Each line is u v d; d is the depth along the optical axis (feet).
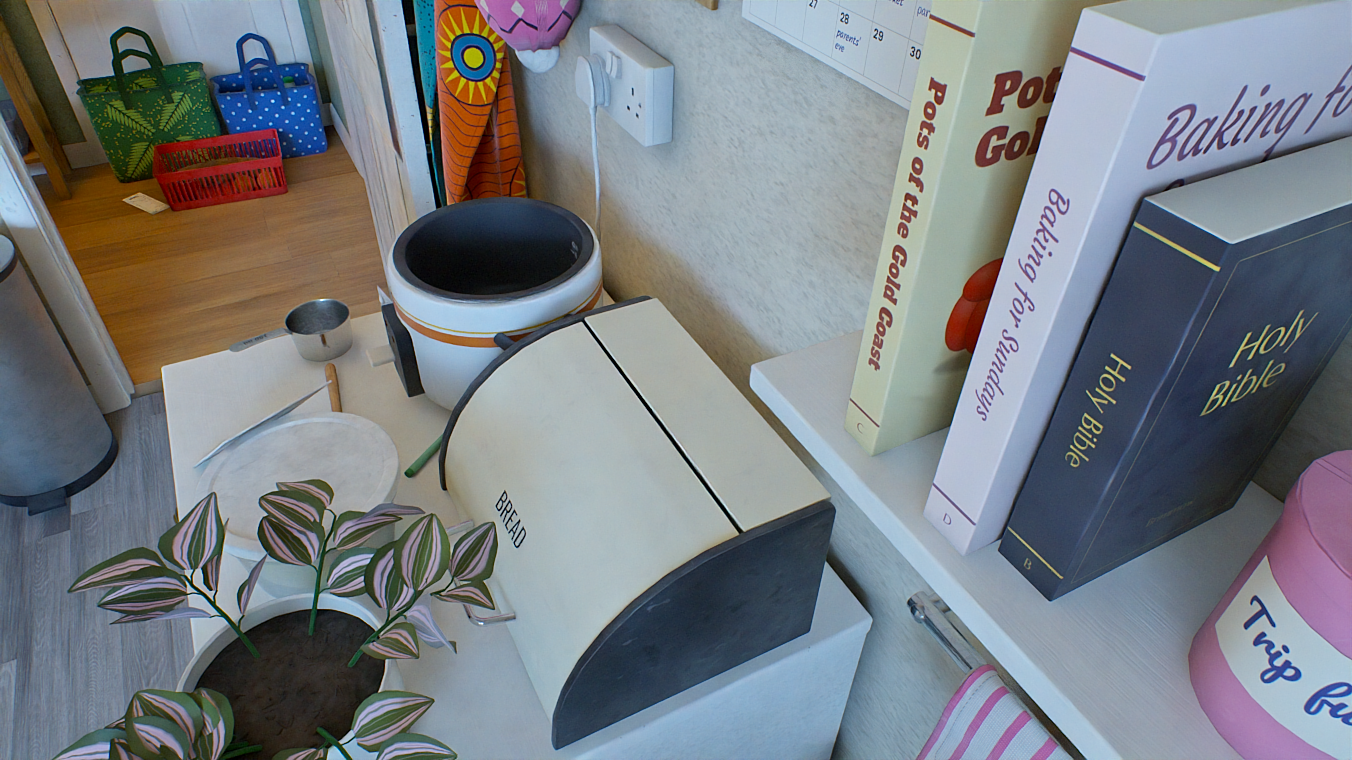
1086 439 1.145
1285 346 1.136
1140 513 1.253
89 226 10.436
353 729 1.881
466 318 2.974
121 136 10.915
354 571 2.216
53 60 10.780
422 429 3.319
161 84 10.761
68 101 11.148
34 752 5.485
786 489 2.318
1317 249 1.005
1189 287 0.954
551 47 3.449
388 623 2.085
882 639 2.808
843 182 2.308
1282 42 0.947
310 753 1.868
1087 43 0.918
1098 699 1.179
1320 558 0.955
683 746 2.628
